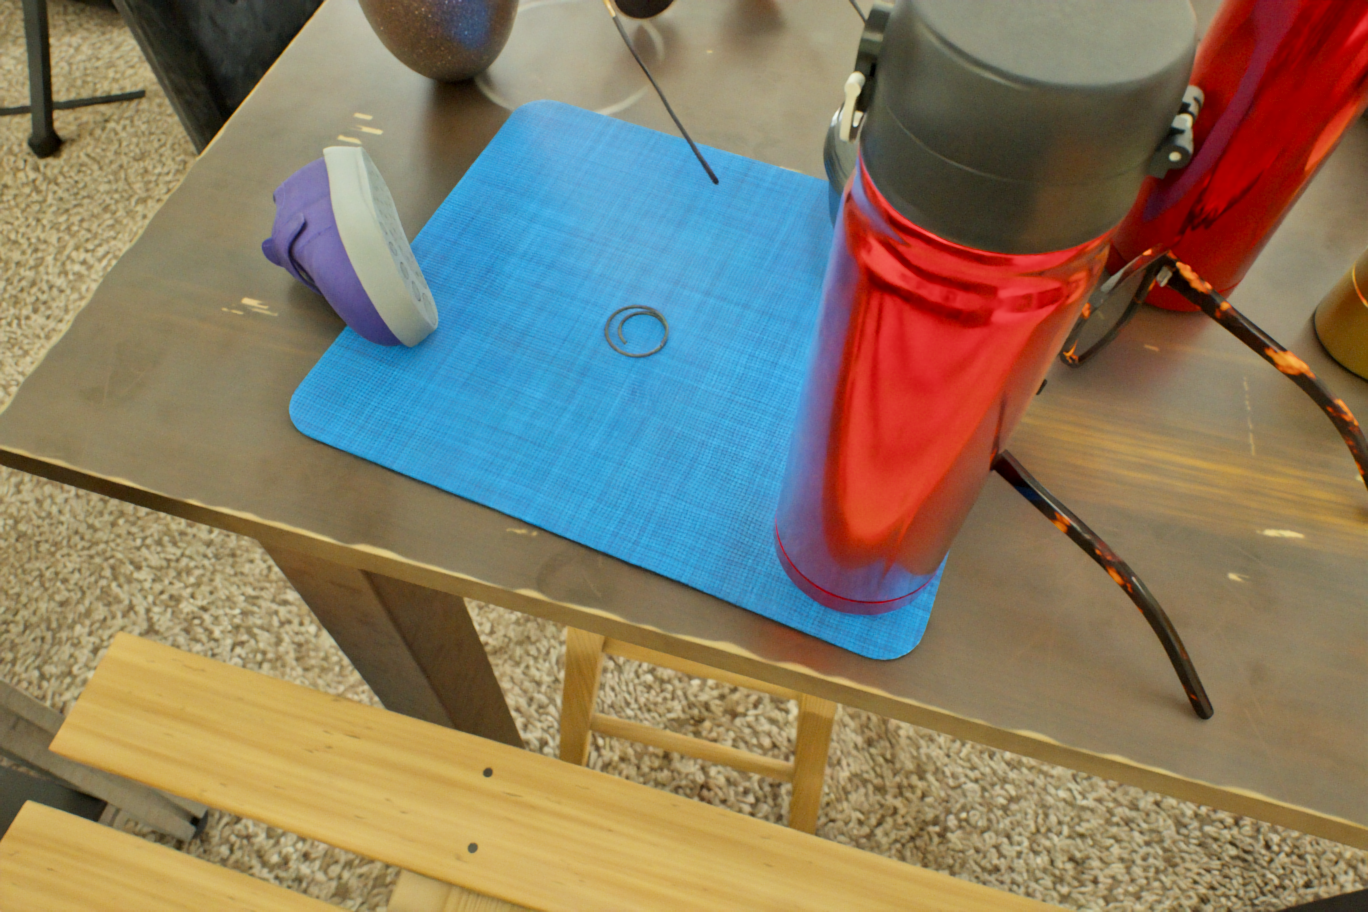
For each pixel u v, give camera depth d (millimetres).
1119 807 1229
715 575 391
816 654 377
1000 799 1234
